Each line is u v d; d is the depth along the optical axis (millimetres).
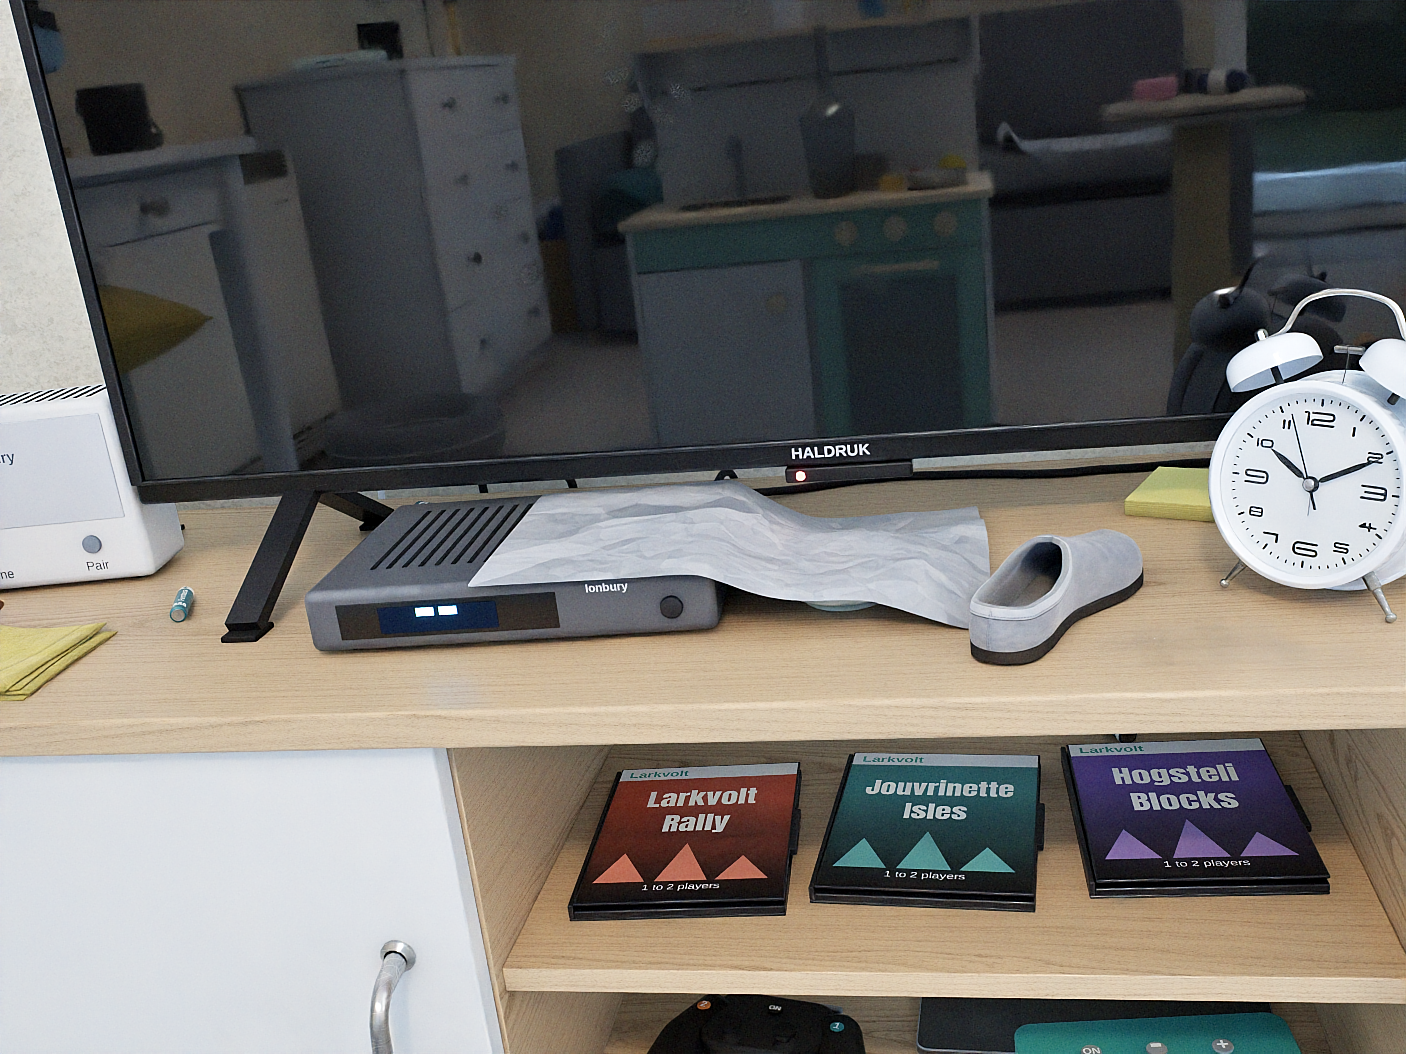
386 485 921
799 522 901
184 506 1209
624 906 854
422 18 817
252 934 804
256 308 895
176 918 809
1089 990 758
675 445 878
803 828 931
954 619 748
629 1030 1035
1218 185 774
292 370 905
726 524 832
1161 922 791
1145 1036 874
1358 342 789
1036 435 838
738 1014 987
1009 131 783
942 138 791
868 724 681
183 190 877
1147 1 750
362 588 792
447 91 829
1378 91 746
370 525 1043
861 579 767
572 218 841
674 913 846
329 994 809
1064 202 791
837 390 849
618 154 824
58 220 1141
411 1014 804
